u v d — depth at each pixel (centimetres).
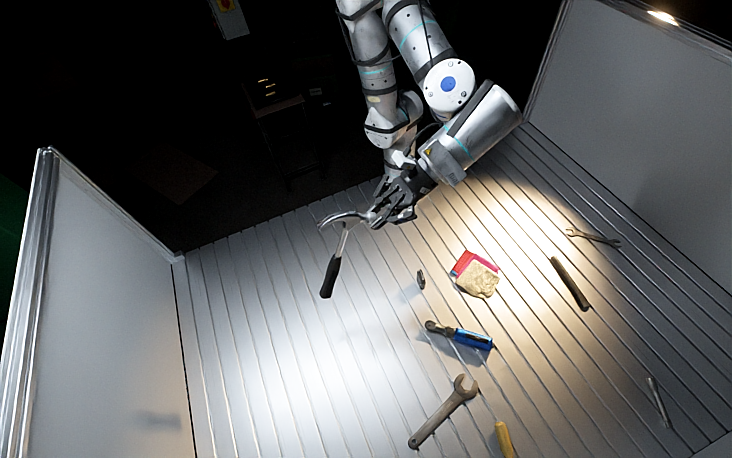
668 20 95.1
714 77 92.7
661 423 93.3
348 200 146.4
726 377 98.3
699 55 93.9
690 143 104.2
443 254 127.9
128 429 78.0
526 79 315.5
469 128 64.1
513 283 119.2
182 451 94.0
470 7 398.6
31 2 396.6
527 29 361.9
